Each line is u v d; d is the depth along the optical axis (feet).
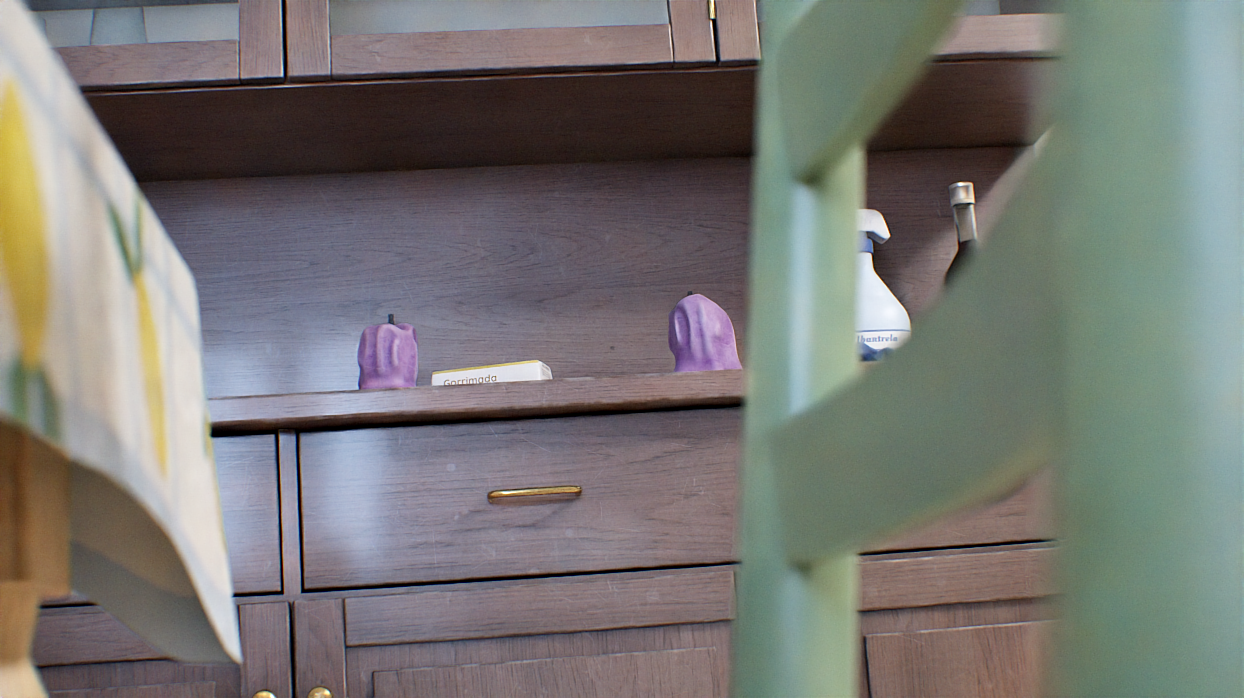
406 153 7.076
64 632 5.298
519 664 5.420
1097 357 0.549
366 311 7.130
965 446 1.056
